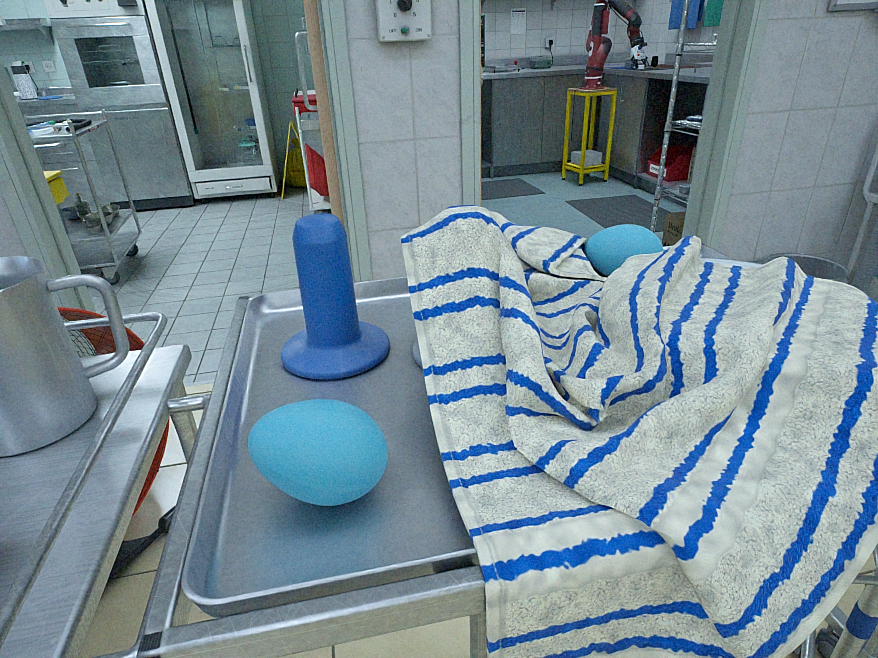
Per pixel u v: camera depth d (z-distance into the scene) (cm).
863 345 33.8
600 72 445.2
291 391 42.5
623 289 41.1
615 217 391.5
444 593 25.2
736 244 225.8
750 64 190.9
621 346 39.1
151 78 417.4
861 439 30.0
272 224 413.2
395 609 24.9
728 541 26.3
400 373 44.1
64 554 39.1
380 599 24.9
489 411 35.0
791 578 26.6
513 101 485.1
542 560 25.8
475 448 33.1
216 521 30.5
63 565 38.2
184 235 398.0
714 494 28.2
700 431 32.2
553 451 31.0
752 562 26.2
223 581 27.6
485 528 27.3
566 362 41.1
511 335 35.3
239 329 49.4
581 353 39.1
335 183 197.5
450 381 36.1
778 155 211.0
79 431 51.7
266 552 29.1
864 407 30.3
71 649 33.6
